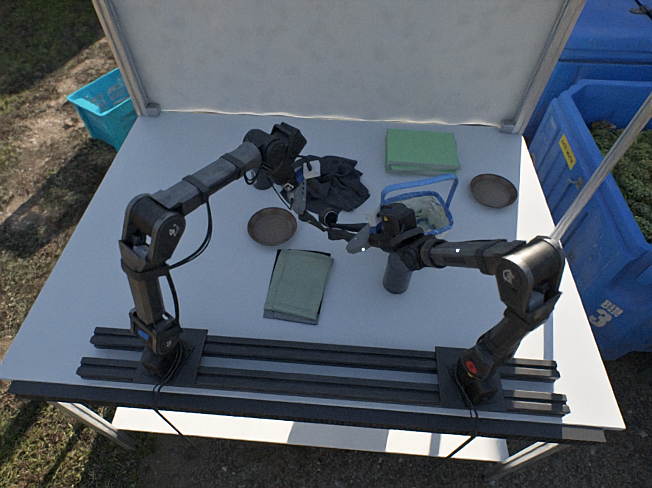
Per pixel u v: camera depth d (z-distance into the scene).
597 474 1.622
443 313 1.085
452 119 1.552
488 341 0.768
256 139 0.842
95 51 3.587
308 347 0.986
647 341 1.689
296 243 1.226
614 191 1.593
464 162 1.441
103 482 1.608
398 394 0.919
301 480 1.611
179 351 0.932
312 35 1.346
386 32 1.320
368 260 1.188
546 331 1.054
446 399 0.907
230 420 1.533
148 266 0.710
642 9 2.298
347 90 1.498
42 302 1.107
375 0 1.252
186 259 0.738
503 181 1.361
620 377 1.855
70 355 1.017
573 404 0.944
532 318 0.639
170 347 0.870
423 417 0.931
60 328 1.061
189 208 0.735
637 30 2.156
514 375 0.954
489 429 0.915
